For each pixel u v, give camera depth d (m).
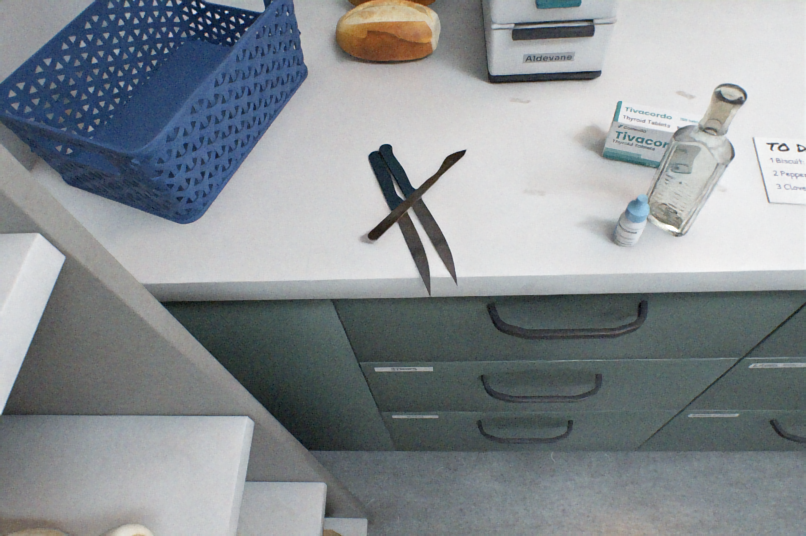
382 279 0.507
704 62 0.622
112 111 0.642
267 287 0.524
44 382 0.444
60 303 0.320
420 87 0.637
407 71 0.654
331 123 0.618
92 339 0.365
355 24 0.635
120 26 0.620
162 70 0.685
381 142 0.596
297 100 0.643
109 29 0.609
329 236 0.535
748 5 0.669
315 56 0.684
